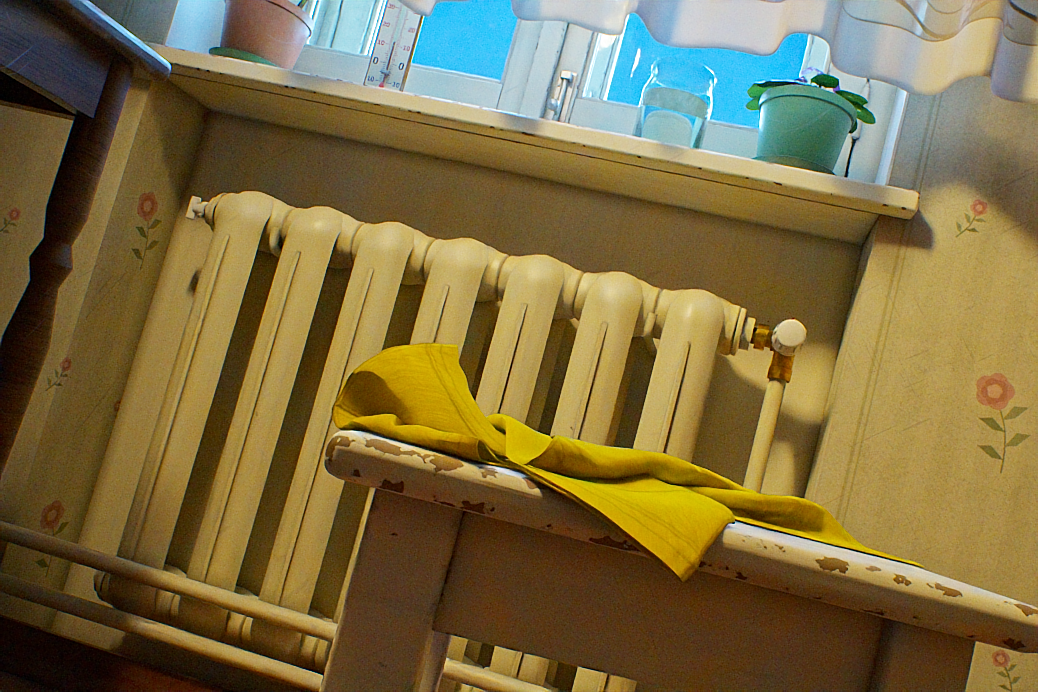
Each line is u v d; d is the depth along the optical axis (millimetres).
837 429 1012
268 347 1104
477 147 1170
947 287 1014
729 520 373
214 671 1216
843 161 1185
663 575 391
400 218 1260
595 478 423
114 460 1276
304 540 1074
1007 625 367
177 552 1181
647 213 1210
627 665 388
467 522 388
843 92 1082
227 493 1088
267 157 1302
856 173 1181
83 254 1178
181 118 1269
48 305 810
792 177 1020
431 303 1089
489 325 1222
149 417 1277
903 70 967
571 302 1097
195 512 1186
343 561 1160
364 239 1122
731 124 1220
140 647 1235
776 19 973
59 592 1097
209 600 1060
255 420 1101
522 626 386
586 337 1058
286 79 1128
